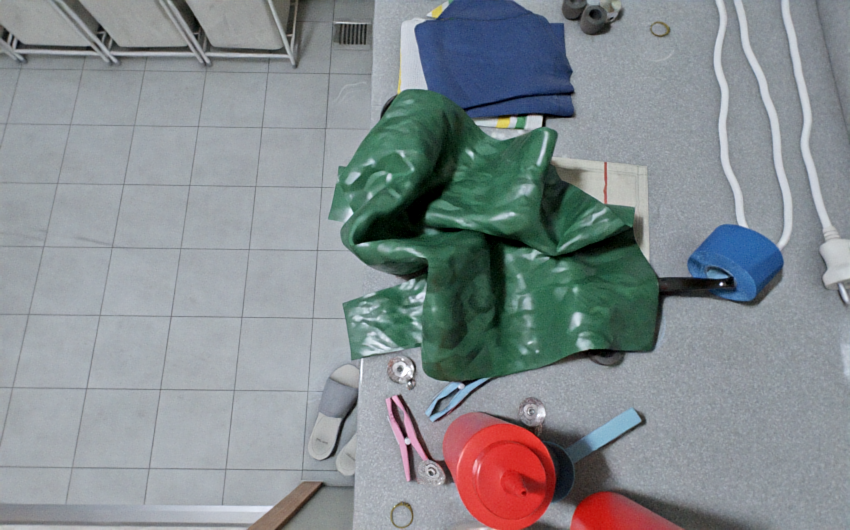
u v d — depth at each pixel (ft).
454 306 1.221
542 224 1.293
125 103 4.788
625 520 0.960
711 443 1.347
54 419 4.024
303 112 4.780
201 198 4.538
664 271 1.473
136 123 4.733
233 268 4.368
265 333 4.222
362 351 1.389
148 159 4.636
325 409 3.789
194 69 4.895
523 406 1.364
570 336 1.274
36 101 4.786
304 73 4.894
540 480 0.855
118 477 3.915
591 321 1.264
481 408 1.365
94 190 4.550
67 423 4.017
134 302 4.281
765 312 1.443
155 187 4.563
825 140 1.591
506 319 1.418
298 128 4.735
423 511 1.296
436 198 1.451
